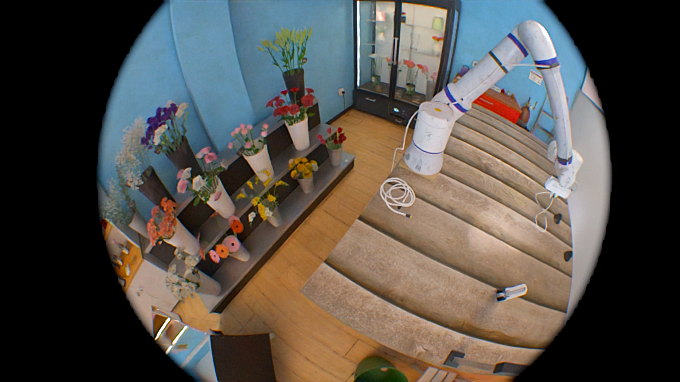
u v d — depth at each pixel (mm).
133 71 367
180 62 683
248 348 611
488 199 742
